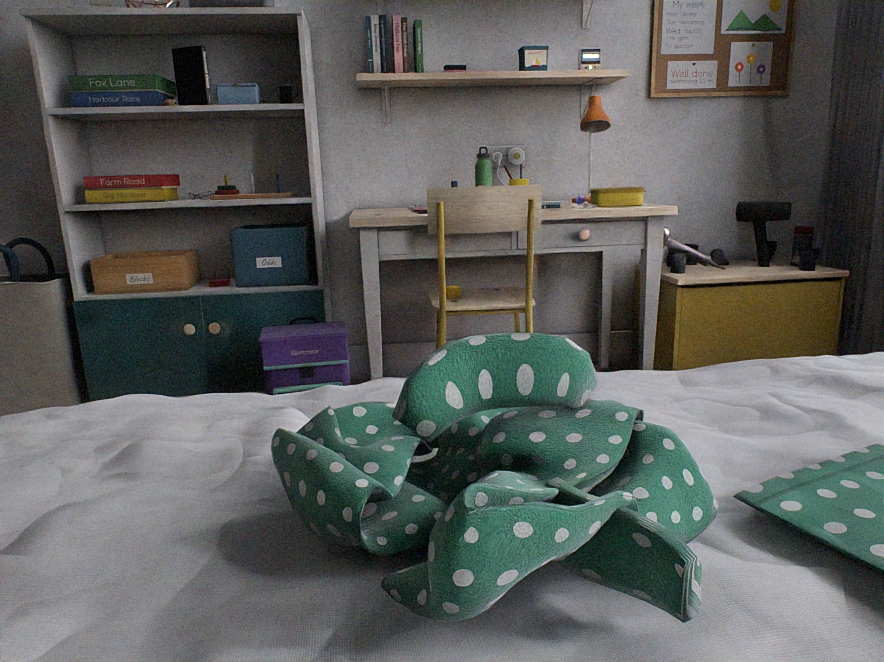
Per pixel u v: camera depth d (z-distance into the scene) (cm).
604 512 29.6
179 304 218.1
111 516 41.6
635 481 35.8
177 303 218.0
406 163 245.4
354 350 259.1
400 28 218.8
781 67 251.2
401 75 218.8
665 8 241.1
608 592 34.2
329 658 29.0
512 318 264.9
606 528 30.5
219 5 202.5
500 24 237.0
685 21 243.0
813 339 238.0
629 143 252.8
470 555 26.2
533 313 265.4
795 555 36.3
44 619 33.2
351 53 233.9
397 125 241.6
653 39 242.8
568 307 266.4
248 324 222.3
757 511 40.9
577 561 32.3
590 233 209.4
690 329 231.6
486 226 194.8
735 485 44.6
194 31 219.6
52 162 205.0
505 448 38.0
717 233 265.7
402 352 261.5
